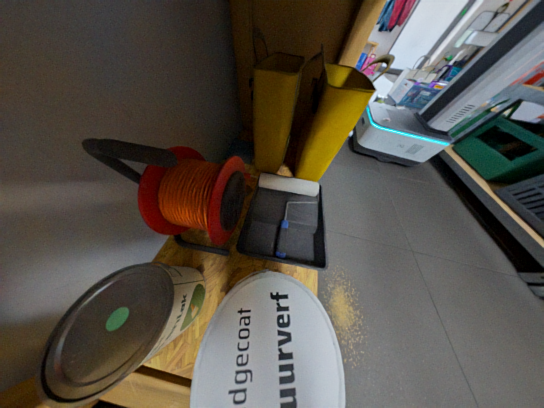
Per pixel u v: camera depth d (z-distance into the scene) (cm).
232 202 29.2
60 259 22.5
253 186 54.8
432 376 40.4
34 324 21.6
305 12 45.1
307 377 15.7
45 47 17.2
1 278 18.0
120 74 24.4
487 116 92.8
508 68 59.0
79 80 20.2
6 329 19.4
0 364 19.7
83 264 25.5
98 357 16.9
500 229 76.1
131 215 32.0
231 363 15.8
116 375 16.1
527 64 57.0
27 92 16.8
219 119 59.6
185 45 35.6
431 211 78.8
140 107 28.6
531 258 67.2
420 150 86.7
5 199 16.9
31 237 19.4
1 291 18.2
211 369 15.4
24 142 17.2
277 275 21.4
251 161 63.2
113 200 27.8
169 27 30.8
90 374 16.1
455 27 254.4
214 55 47.2
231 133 74.8
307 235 44.5
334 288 50.9
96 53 21.2
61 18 17.9
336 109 32.8
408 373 40.2
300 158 50.2
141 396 24.6
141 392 24.9
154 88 30.5
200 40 39.9
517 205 67.7
